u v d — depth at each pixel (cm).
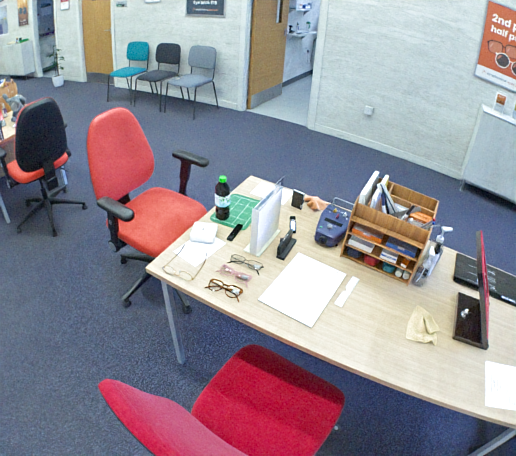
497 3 232.2
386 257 131.9
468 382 96.4
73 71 581.9
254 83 447.5
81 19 505.8
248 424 111.8
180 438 63.8
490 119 280.2
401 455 138.8
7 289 202.4
